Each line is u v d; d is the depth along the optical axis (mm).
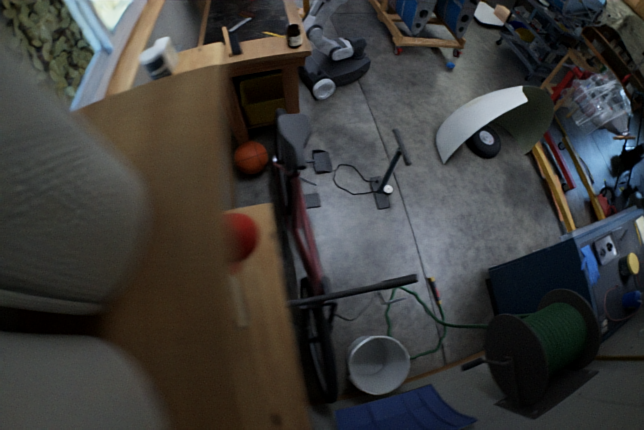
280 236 1846
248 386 139
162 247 163
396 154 1481
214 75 217
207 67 221
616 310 826
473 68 2569
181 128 196
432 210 1940
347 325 1656
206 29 1341
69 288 110
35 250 81
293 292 1721
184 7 1072
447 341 1618
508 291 1494
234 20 1369
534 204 1990
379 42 2625
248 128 1966
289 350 449
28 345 74
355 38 2105
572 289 976
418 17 2064
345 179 2006
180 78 217
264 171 2015
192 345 143
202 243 165
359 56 2247
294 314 1673
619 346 666
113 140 193
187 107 203
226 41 1238
